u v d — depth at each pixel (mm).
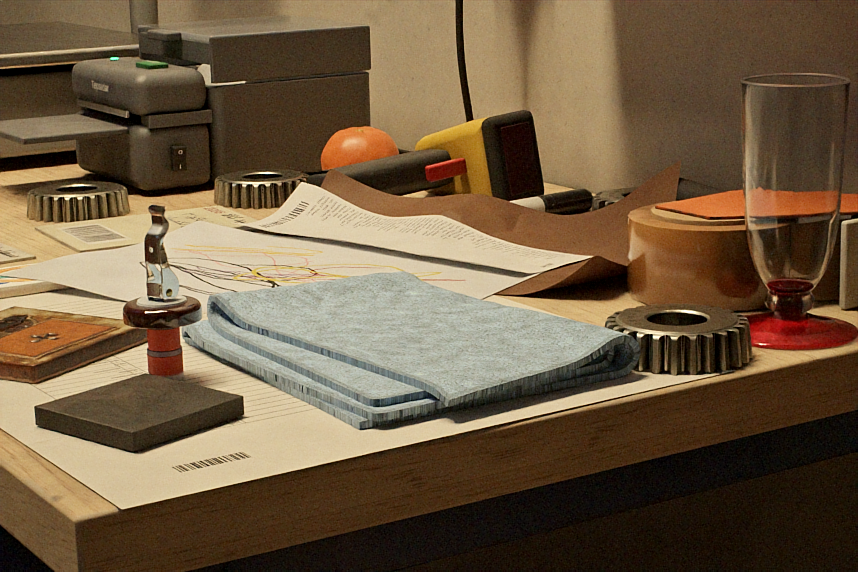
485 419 847
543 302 1077
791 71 1234
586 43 1425
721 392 912
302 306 1003
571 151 1462
